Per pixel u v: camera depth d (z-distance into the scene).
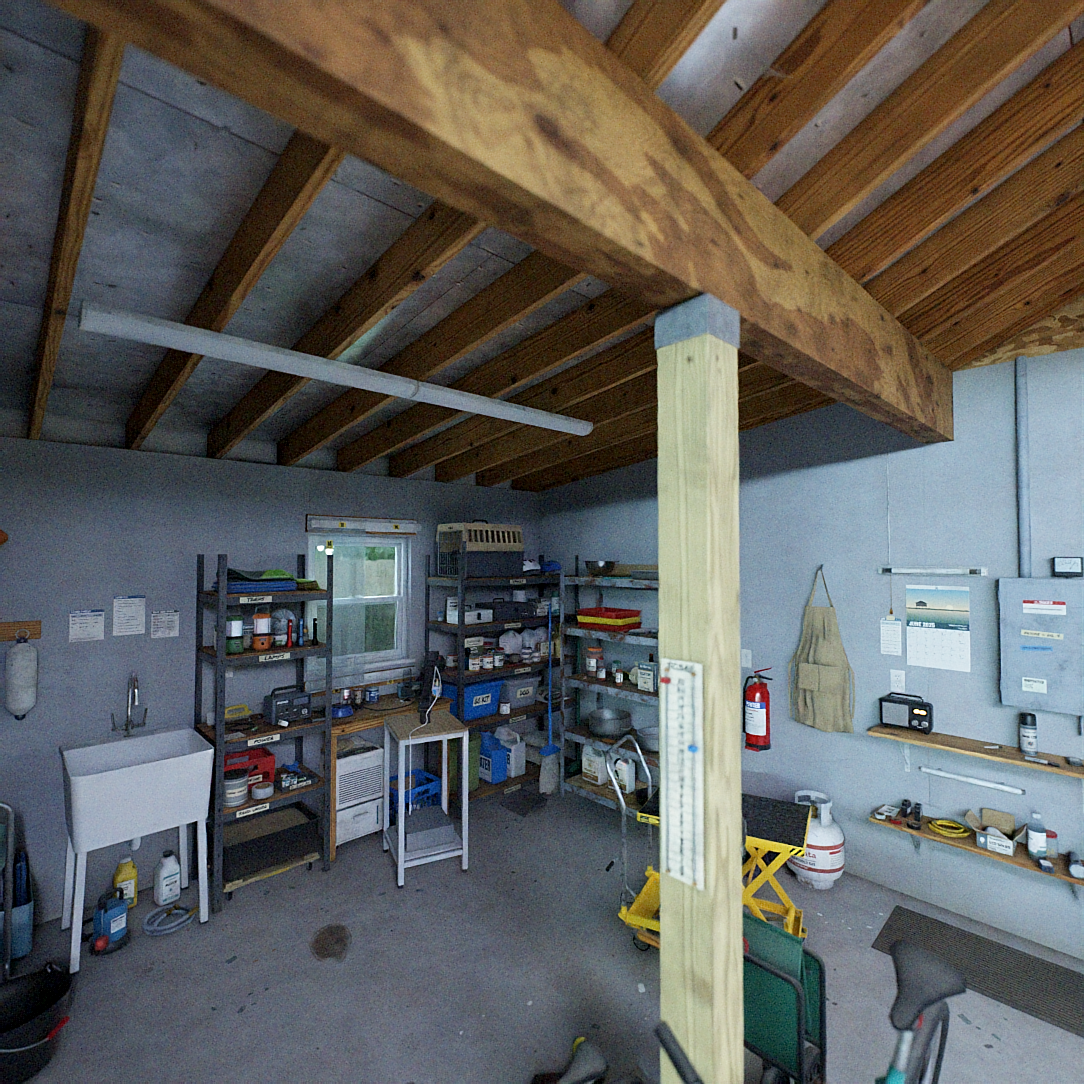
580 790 4.218
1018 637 2.695
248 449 3.691
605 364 2.833
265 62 0.701
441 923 2.859
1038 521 2.744
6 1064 1.943
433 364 2.456
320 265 1.984
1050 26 1.336
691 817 1.305
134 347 2.424
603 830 3.827
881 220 1.955
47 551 2.901
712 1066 1.266
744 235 1.446
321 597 3.349
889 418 2.511
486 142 0.878
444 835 3.347
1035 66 1.639
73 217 1.418
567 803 4.243
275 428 3.535
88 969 2.540
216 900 2.942
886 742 3.190
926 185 1.862
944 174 1.827
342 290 2.143
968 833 2.814
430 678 3.568
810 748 3.485
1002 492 2.844
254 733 3.122
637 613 4.260
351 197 1.681
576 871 3.330
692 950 1.306
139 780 2.657
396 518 4.219
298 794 3.238
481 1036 2.187
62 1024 2.080
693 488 1.327
